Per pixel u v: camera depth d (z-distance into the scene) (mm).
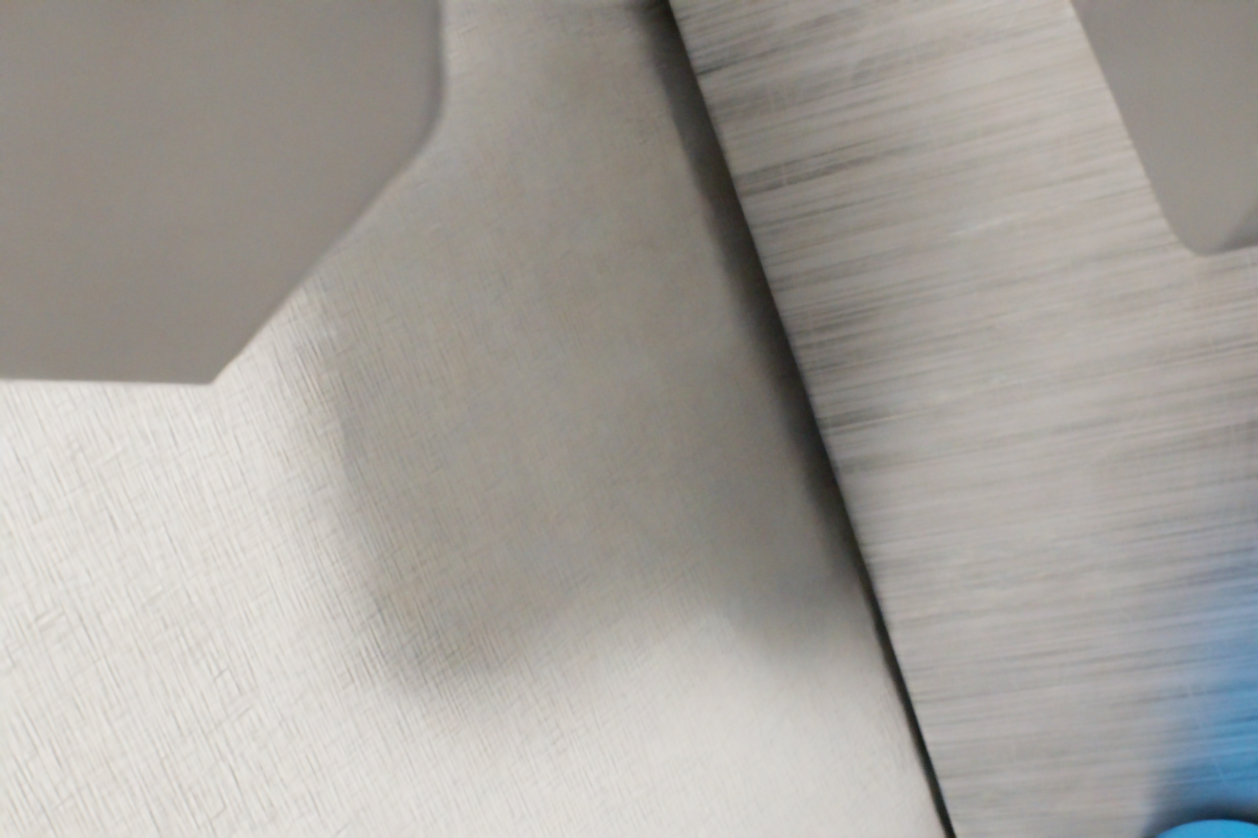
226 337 70
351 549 293
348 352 300
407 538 304
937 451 396
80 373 72
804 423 426
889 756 433
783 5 374
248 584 273
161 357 71
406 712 297
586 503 348
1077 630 397
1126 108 92
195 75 50
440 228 326
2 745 230
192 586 263
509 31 354
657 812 350
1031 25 354
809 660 409
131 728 249
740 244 415
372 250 310
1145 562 384
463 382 324
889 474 403
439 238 325
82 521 248
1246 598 377
